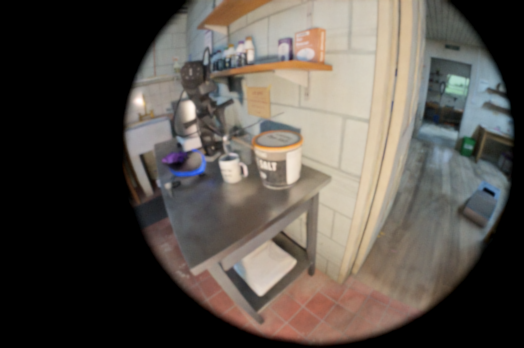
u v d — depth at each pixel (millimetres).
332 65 572
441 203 1732
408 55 506
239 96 1033
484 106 2695
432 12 1759
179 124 821
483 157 2952
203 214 460
